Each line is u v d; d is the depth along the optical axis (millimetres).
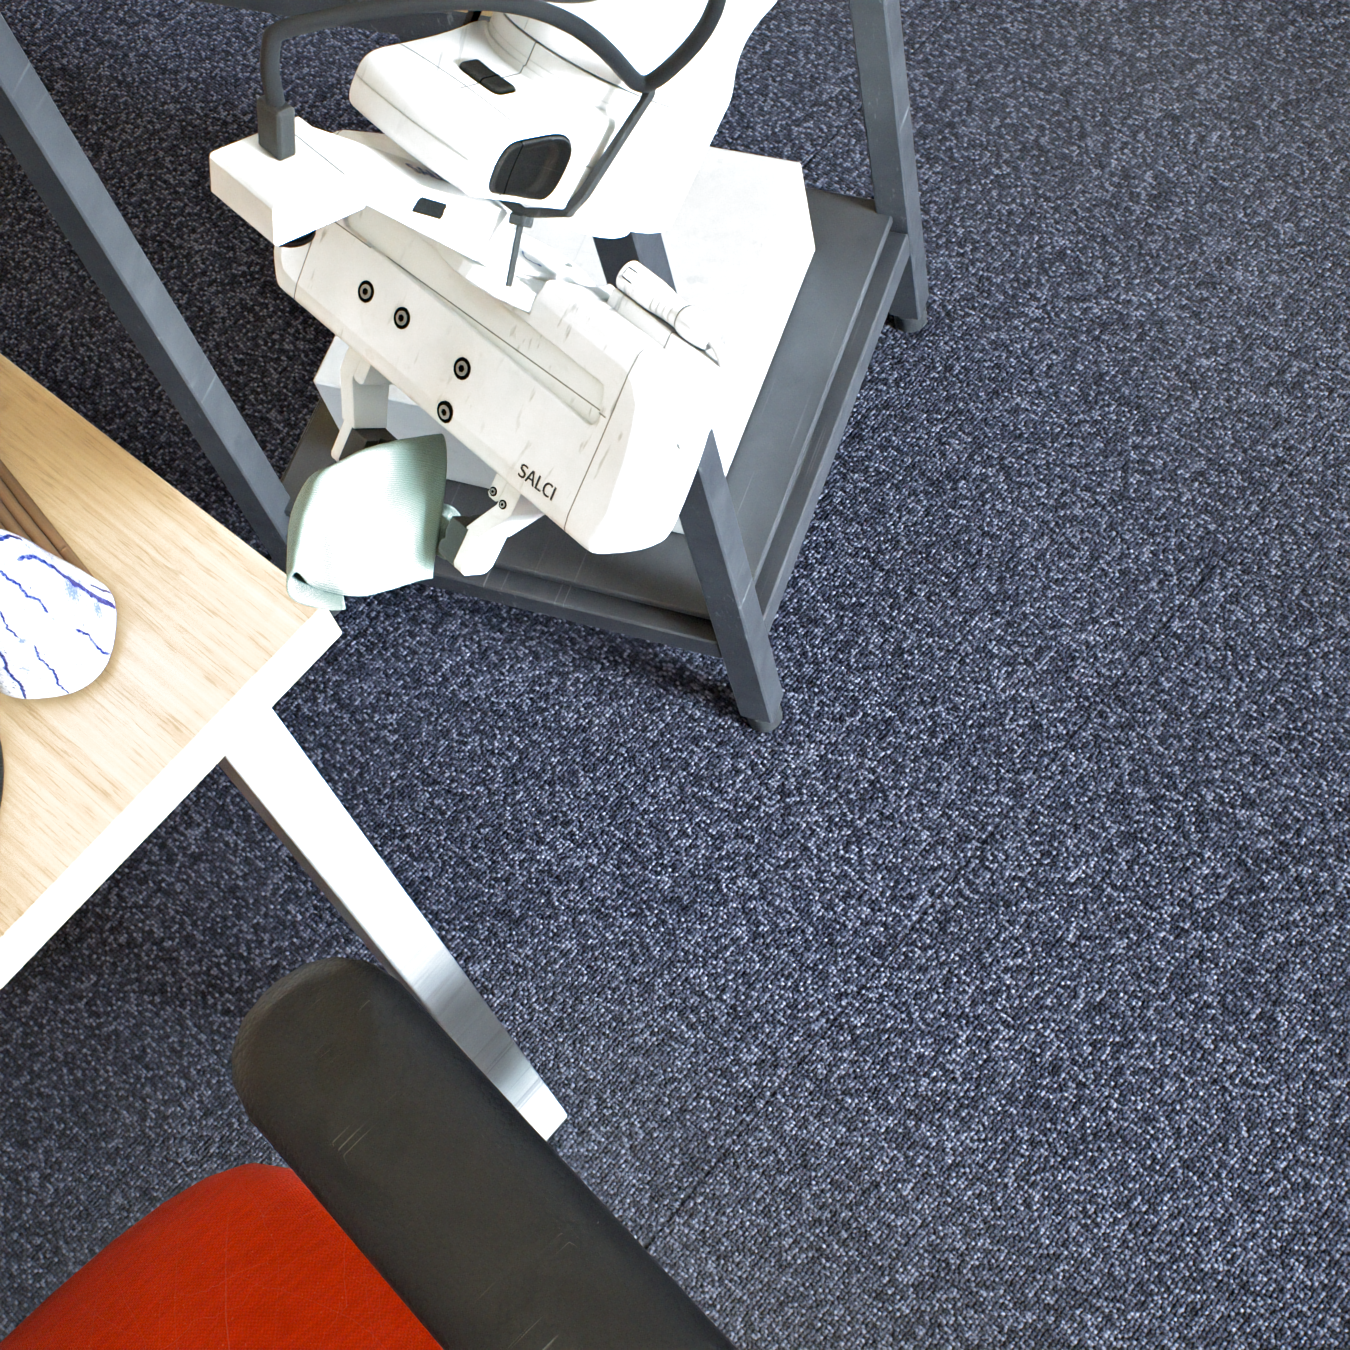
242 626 905
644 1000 1580
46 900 866
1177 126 1851
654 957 1593
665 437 770
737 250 1553
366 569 832
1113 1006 1522
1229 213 1802
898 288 1750
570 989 1593
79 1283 1030
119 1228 1567
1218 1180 1458
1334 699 1597
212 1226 1008
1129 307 1777
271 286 1933
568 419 786
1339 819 1556
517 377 798
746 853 1618
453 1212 775
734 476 1589
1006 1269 1454
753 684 1586
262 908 1662
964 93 1904
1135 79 1880
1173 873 1558
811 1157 1509
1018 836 1589
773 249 1567
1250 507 1678
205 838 1697
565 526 792
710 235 1563
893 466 1746
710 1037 1559
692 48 707
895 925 1574
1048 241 1819
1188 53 1883
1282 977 1512
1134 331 1766
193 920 1667
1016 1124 1496
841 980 1562
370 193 713
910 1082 1521
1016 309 1794
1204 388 1732
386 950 1192
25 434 969
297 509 815
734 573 1450
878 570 1706
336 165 698
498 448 806
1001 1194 1477
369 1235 780
